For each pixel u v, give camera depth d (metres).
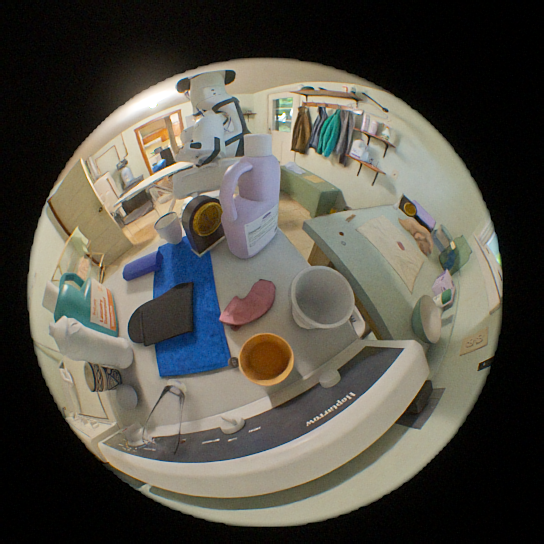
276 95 0.743
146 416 0.194
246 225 0.272
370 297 0.329
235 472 0.071
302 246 1.568
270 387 0.252
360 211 0.495
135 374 0.241
